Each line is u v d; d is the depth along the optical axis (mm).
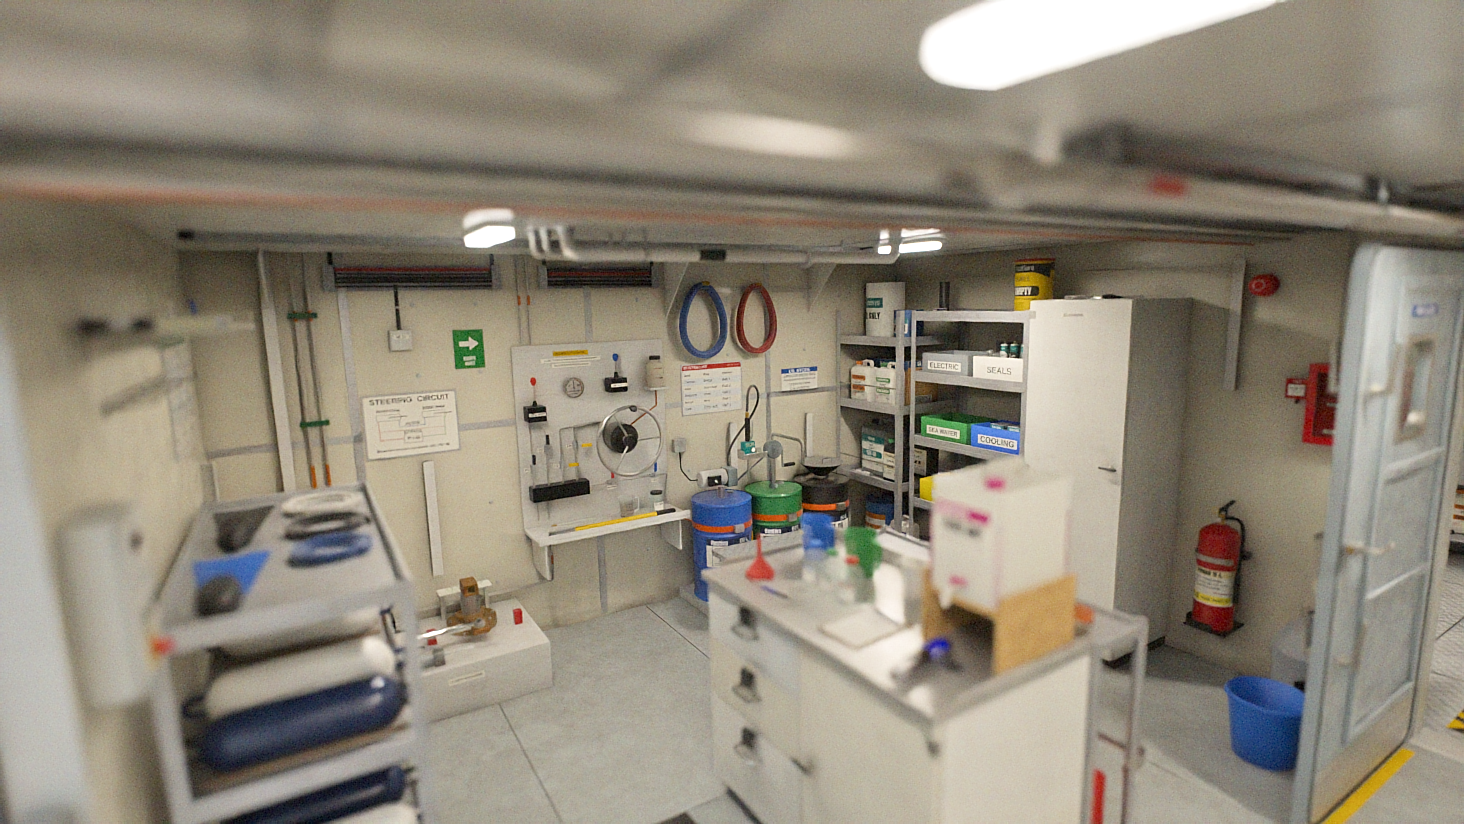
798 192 1600
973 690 1707
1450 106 1074
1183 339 3459
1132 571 3469
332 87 573
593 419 4057
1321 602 2270
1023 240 3599
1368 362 2167
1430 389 2491
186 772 1721
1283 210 1579
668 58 796
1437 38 777
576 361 3964
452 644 3418
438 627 3604
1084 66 855
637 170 1297
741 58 801
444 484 3694
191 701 1908
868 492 5268
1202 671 3466
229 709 1899
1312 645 2303
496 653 3320
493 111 640
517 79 856
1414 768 2720
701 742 3008
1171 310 3371
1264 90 972
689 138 746
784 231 2846
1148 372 3330
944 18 675
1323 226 2811
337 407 3395
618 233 2768
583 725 3148
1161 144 1261
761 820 2423
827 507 4566
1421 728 2940
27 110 539
